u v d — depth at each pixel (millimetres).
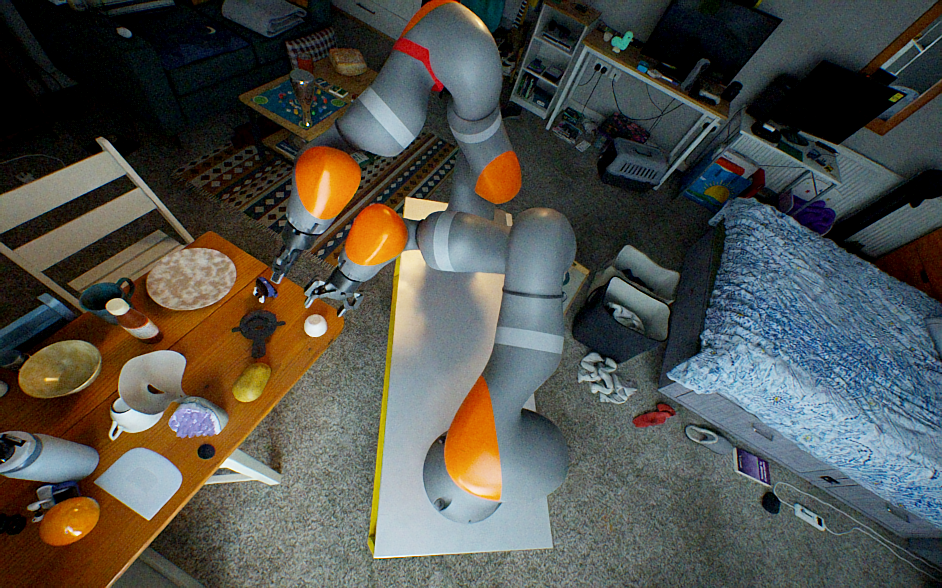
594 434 1884
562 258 665
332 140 827
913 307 2130
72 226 1122
